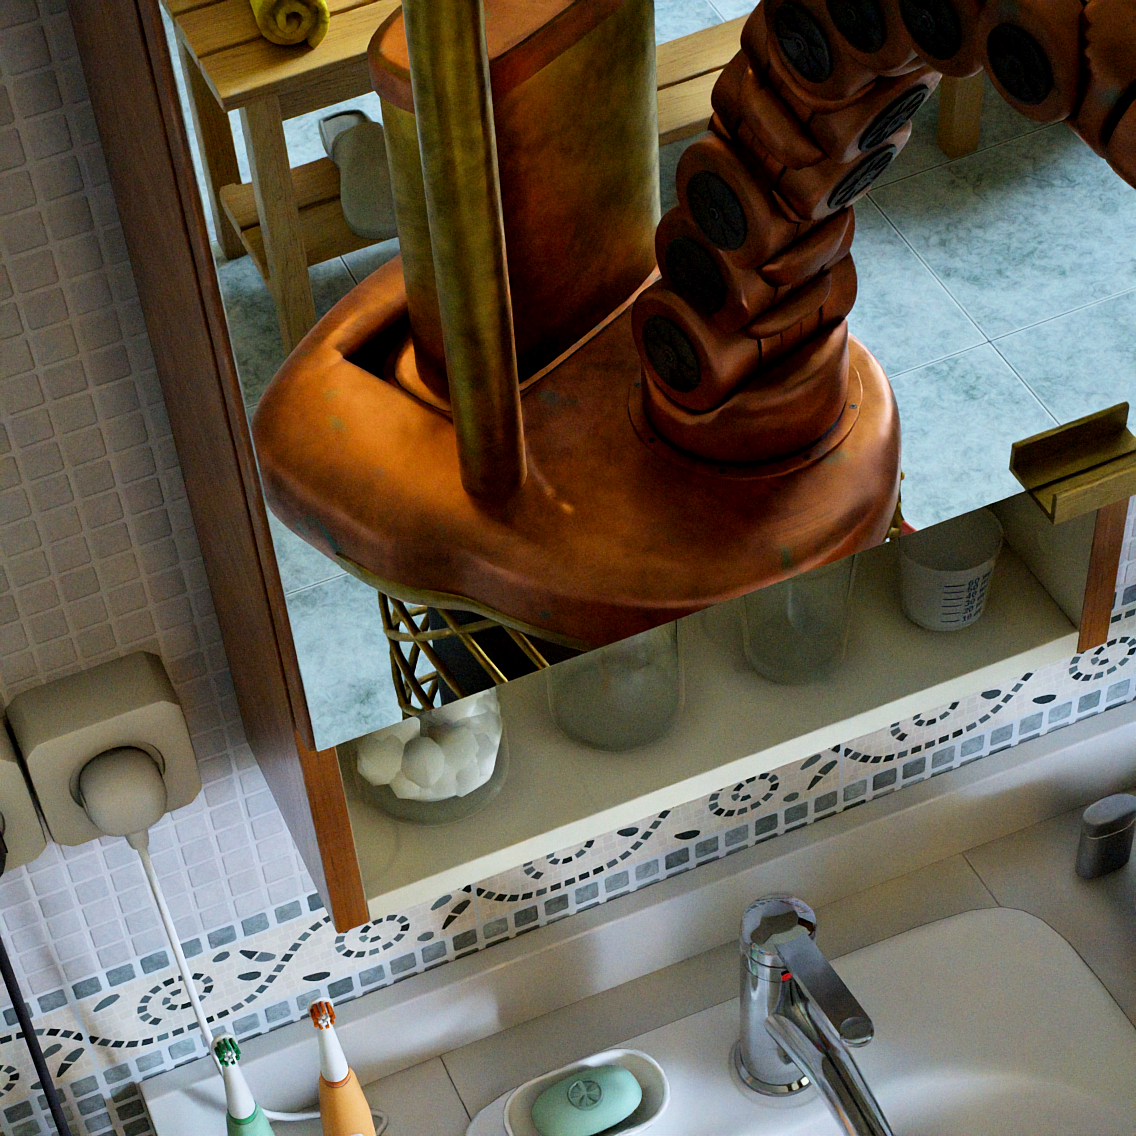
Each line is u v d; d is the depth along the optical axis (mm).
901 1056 1584
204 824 1416
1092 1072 1565
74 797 1306
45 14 1032
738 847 1629
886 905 1679
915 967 1625
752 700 1340
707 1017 1616
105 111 1034
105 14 944
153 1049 1546
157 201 986
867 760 1614
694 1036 1607
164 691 1286
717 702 1341
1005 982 1611
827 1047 1477
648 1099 1569
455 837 1301
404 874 1289
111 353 1162
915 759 1633
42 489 1203
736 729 1328
